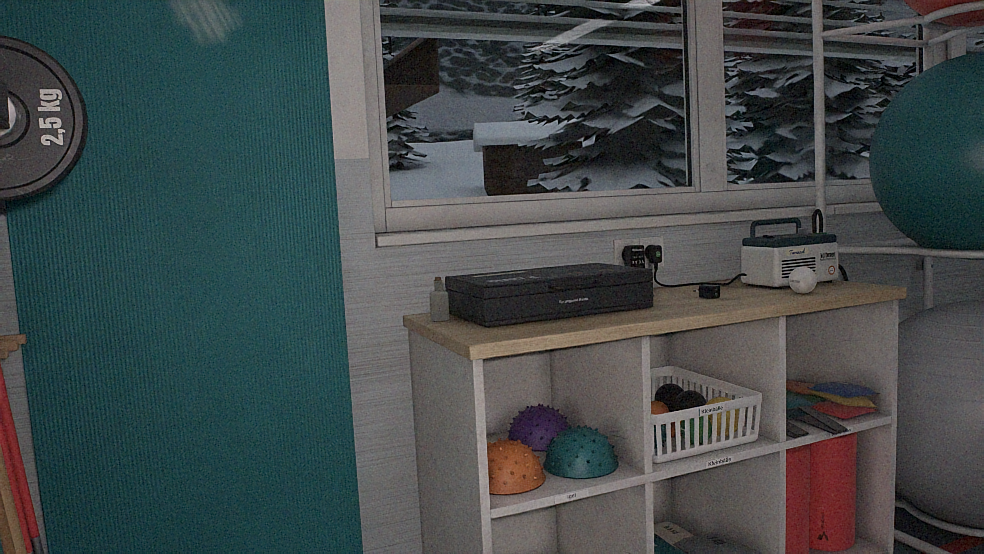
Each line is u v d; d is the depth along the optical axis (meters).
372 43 1.739
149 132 1.357
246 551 1.483
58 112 0.730
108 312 1.352
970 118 1.684
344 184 1.609
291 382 1.494
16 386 1.389
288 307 1.481
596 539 1.678
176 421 1.413
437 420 1.529
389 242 1.642
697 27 2.097
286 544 1.514
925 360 1.831
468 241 1.733
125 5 1.324
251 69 1.419
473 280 1.540
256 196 1.441
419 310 1.698
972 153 1.678
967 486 1.743
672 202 2.107
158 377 1.395
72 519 1.352
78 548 1.359
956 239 1.802
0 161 0.713
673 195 2.106
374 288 1.653
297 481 1.513
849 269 2.225
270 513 1.496
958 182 1.711
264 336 1.467
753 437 1.614
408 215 1.805
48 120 0.727
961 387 1.742
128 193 1.351
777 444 1.602
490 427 1.777
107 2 1.312
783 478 1.619
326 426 1.529
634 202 2.056
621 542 1.576
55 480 1.336
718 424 1.622
